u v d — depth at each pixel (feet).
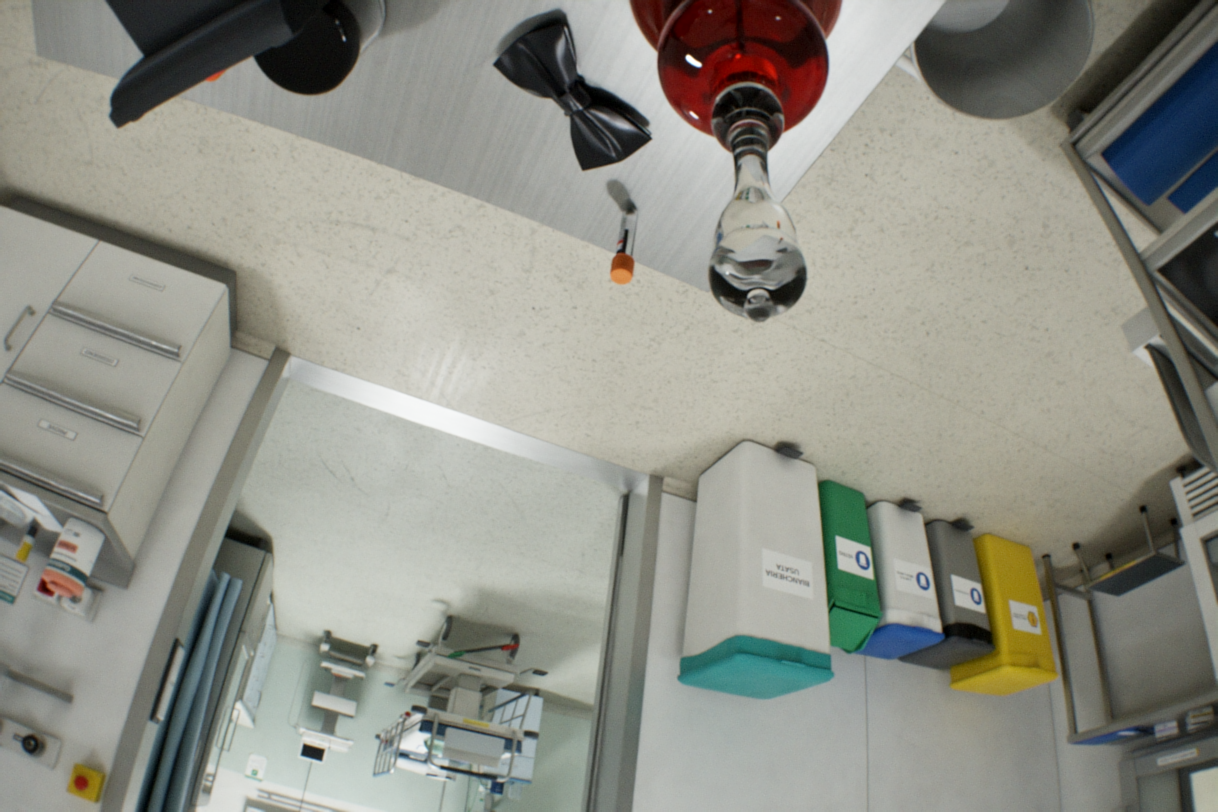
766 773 7.144
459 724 12.390
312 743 16.394
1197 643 7.551
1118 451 7.142
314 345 7.210
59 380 4.839
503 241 5.773
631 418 7.682
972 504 8.440
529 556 11.148
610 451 8.281
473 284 6.232
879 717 8.138
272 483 10.183
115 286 5.471
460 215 5.577
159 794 8.476
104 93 4.623
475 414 7.955
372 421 8.336
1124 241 3.205
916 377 6.574
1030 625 8.378
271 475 9.956
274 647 18.009
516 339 6.801
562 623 13.832
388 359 7.279
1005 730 8.898
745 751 7.193
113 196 5.581
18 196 5.572
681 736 7.002
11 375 4.558
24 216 5.322
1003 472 7.763
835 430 7.448
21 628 4.766
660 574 7.949
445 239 5.810
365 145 1.687
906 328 6.047
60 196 5.585
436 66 1.488
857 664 8.430
